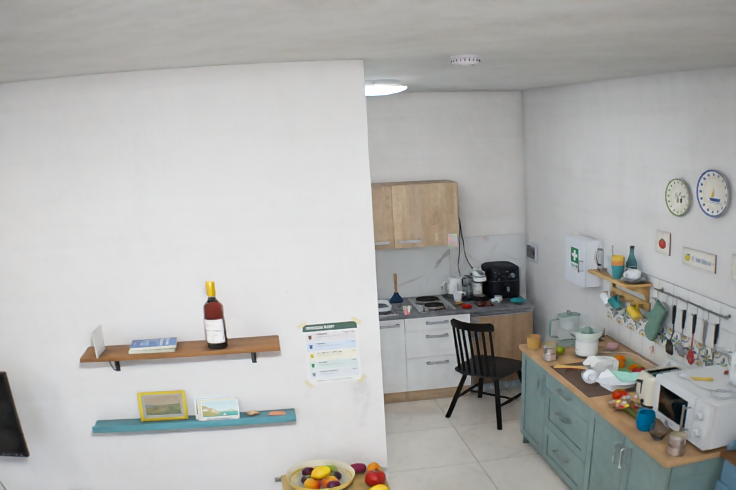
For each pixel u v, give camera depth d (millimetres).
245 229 2674
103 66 2237
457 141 5711
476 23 1728
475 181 5806
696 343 3551
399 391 5487
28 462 2734
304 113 2615
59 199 2537
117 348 2644
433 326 5412
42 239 2557
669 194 3703
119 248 2613
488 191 5841
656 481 2885
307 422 2884
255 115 2589
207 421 2706
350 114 2643
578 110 4726
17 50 1626
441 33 1917
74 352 2668
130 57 2056
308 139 2639
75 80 2453
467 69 3296
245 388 2810
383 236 5453
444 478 4234
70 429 2732
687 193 3522
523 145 5804
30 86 2429
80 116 2485
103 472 2795
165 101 2525
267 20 1545
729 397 2821
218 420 2714
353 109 2640
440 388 5558
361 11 1487
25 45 1561
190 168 2593
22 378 2656
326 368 2843
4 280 2564
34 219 2537
